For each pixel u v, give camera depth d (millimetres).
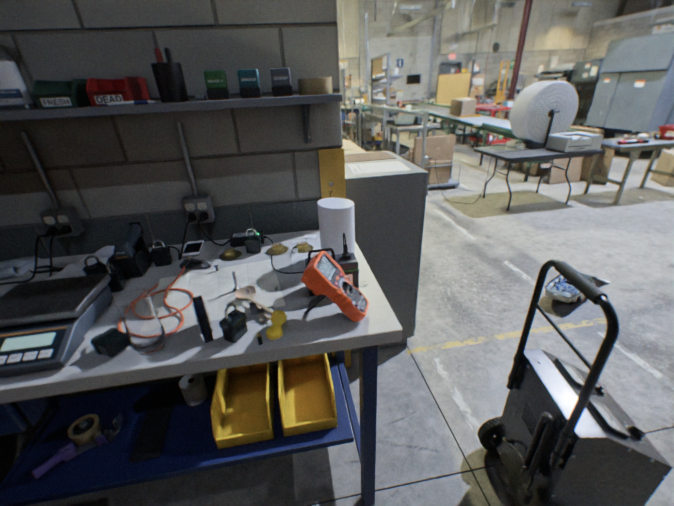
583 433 855
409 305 1881
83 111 911
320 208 1063
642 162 5813
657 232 3279
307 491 1318
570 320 2164
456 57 14030
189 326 859
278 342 789
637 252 2935
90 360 764
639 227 3403
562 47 14534
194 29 1071
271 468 1405
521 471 1056
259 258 1188
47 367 725
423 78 14123
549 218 3725
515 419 1181
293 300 943
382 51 13396
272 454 1264
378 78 6142
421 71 13984
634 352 1893
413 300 1869
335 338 793
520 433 1148
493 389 1711
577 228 3449
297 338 799
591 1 13013
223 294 987
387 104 5756
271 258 1175
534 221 3667
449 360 1902
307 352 794
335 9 1105
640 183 4732
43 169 1181
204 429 1362
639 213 3737
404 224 1636
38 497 1157
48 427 1403
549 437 936
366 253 1675
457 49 13862
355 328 822
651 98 5518
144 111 935
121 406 1482
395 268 1748
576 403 817
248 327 844
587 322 2139
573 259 2875
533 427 1063
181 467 1228
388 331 808
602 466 903
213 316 892
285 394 1494
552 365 1061
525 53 14424
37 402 838
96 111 916
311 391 1502
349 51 13231
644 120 5662
